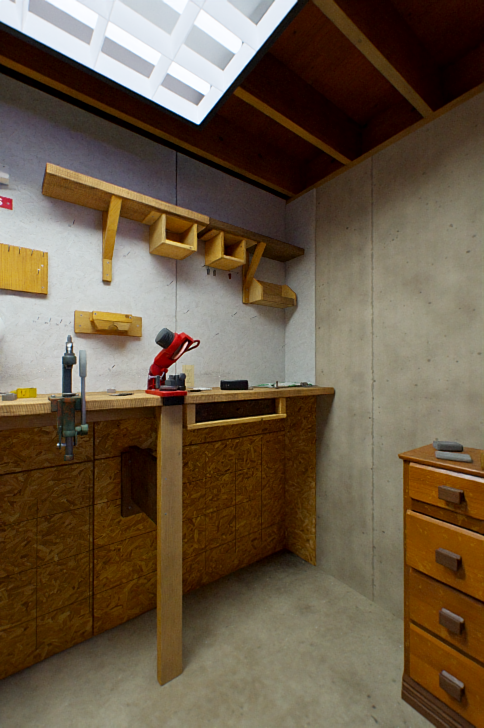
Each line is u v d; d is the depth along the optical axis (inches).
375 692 45.27
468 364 50.14
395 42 46.88
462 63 54.47
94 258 54.96
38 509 49.89
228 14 36.10
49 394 49.52
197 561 66.69
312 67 56.14
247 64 40.62
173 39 39.06
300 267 78.07
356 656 50.96
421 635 42.45
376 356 62.54
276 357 80.47
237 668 48.91
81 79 50.88
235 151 69.05
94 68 41.32
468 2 46.22
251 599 63.63
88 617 54.11
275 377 80.23
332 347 70.93
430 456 43.46
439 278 53.53
